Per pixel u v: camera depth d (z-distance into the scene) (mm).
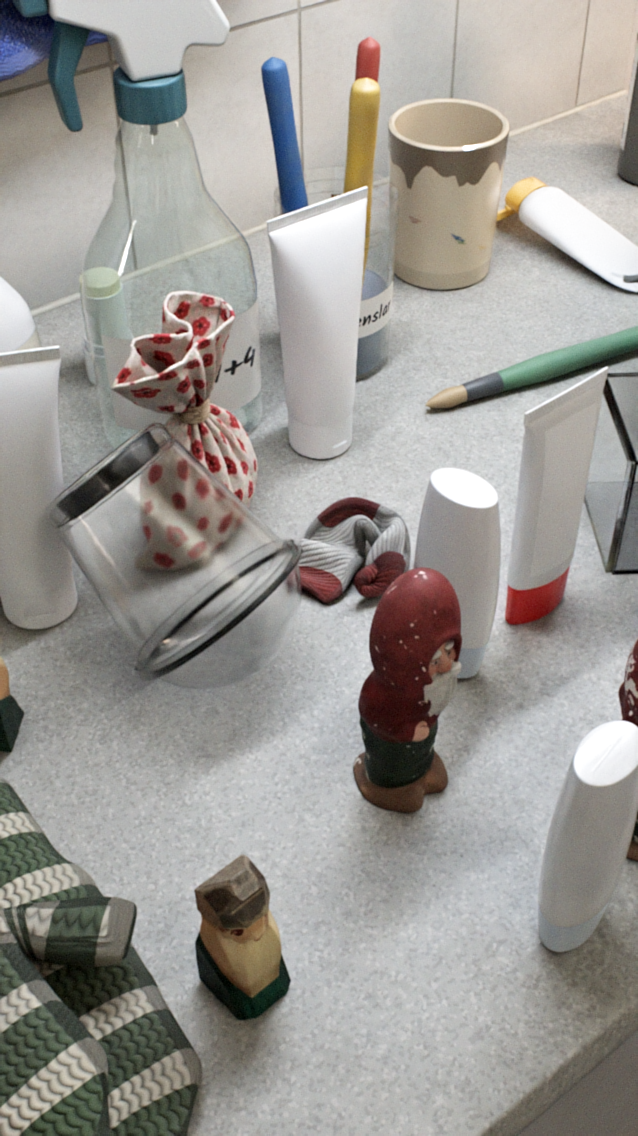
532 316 855
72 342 836
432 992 495
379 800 557
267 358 821
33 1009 443
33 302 859
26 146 792
